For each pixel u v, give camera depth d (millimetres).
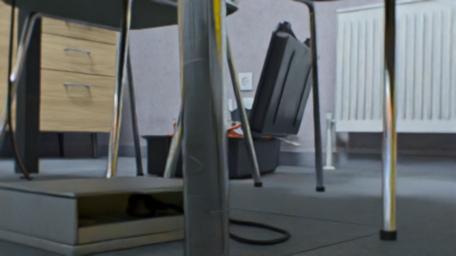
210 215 226
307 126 2565
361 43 2293
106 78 2971
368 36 2274
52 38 2734
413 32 2144
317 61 1270
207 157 221
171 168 1007
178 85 3100
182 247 642
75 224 577
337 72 2362
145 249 627
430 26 2102
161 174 1751
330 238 717
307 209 1011
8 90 835
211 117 219
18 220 643
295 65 1760
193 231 229
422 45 2121
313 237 723
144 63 3282
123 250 619
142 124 3285
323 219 888
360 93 2293
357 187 1501
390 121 734
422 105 2122
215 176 224
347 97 2320
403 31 2169
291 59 1697
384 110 742
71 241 576
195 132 220
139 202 728
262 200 1144
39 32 1599
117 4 1279
